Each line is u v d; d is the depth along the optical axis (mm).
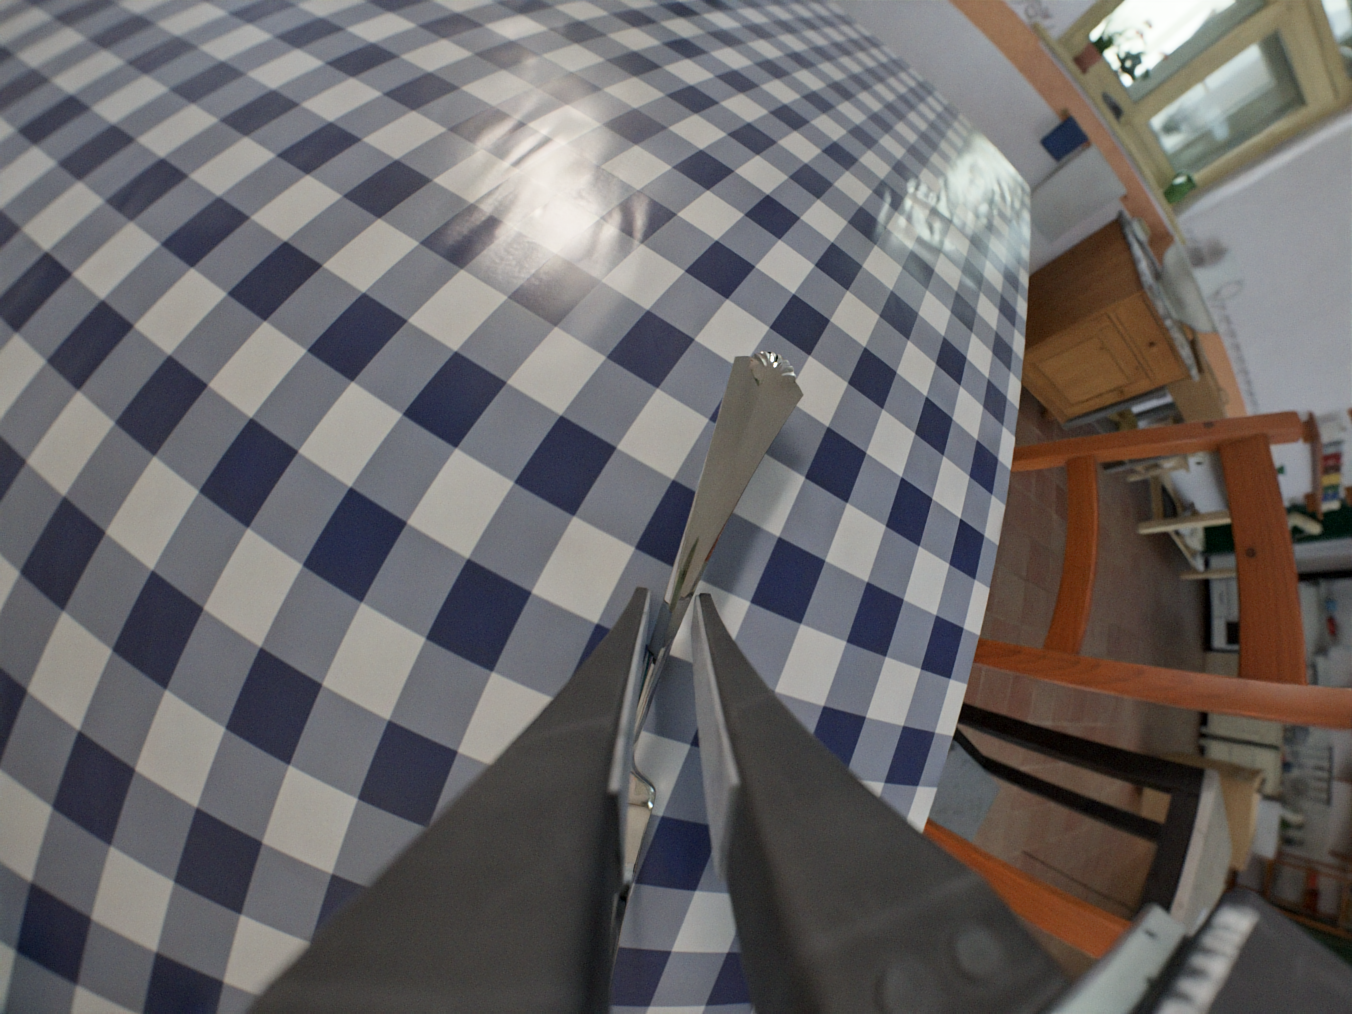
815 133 188
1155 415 1951
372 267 70
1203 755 2918
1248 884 1949
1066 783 1395
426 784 59
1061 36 781
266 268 51
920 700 144
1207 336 1464
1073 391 1527
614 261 114
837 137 199
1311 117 608
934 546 164
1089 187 1091
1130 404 1572
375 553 65
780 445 135
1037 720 1343
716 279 134
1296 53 491
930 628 154
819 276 162
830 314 160
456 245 85
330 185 61
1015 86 917
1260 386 1542
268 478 51
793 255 157
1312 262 922
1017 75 882
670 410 116
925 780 138
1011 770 799
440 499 77
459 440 81
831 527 139
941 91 1007
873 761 128
